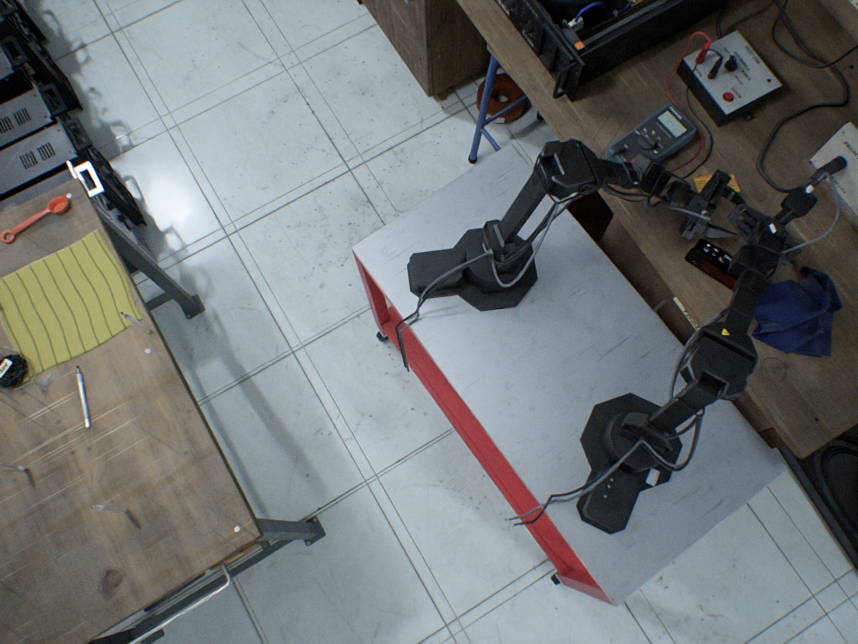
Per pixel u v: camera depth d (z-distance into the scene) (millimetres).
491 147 2626
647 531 1502
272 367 2400
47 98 2159
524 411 1577
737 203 1495
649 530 1503
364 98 2692
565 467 1542
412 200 2569
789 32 1757
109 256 1614
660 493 1524
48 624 1398
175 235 2542
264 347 2420
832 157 1579
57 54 2763
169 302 2471
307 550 2232
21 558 1433
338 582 2204
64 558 1432
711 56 1681
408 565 2215
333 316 2449
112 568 1425
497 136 2639
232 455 2318
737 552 2214
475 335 1628
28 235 1633
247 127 2663
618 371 1600
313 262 2506
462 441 2322
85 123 2675
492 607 2178
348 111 2677
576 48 1613
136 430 1503
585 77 1692
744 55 1681
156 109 2689
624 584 1473
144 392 1526
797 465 2237
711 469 1537
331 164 2615
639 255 1739
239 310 2459
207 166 2619
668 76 1731
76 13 2816
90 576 1422
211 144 2644
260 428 2342
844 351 1532
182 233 2544
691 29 1768
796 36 1748
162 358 1547
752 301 1244
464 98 2688
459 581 2200
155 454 1488
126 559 1430
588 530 1504
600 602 2178
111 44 2773
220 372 2398
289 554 2229
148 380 1533
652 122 1647
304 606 2186
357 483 2288
